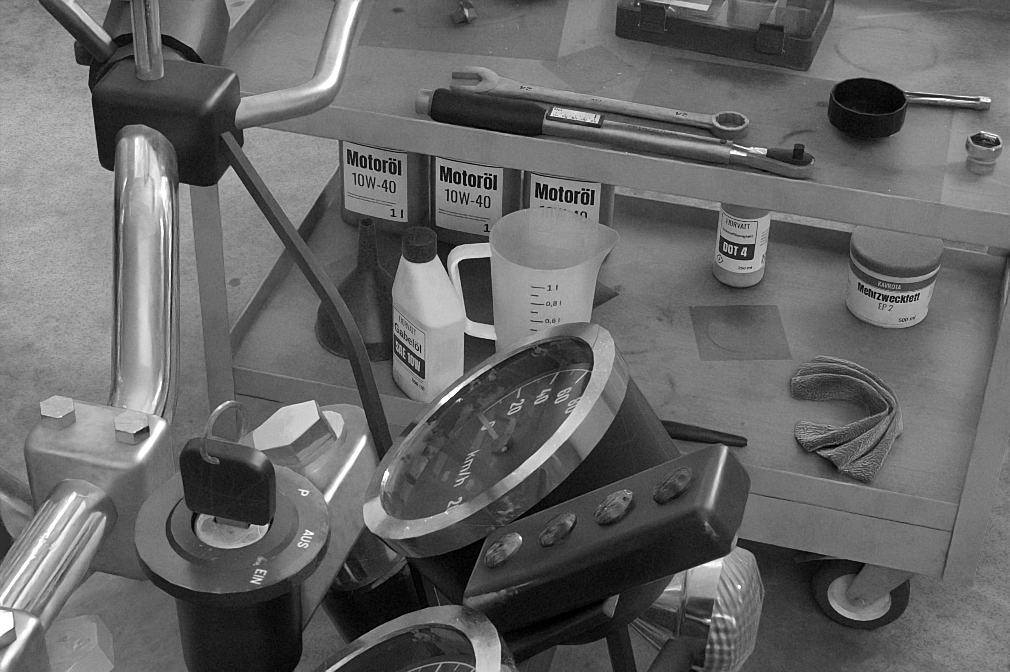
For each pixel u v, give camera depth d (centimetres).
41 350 231.9
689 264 215.0
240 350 200.2
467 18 189.5
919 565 184.4
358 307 198.1
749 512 186.2
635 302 208.9
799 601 200.1
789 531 186.3
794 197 163.6
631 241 218.5
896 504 180.5
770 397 195.9
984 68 185.7
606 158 166.3
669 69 184.0
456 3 194.2
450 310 186.1
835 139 174.1
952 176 169.4
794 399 195.7
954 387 198.0
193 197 181.0
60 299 240.5
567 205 209.5
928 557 183.5
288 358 199.3
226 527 50.3
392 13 192.1
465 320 196.6
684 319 206.5
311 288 209.6
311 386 191.7
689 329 205.1
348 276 199.5
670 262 215.3
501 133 167.8
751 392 196.5
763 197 164.4
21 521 63.9
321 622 196.0
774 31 182.2
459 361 190.1
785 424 192.4
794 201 163.8
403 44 186.9
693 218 220.4
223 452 48.8
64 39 295.8
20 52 292.1
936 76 184.2
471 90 178.3
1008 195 167.1
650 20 186.0
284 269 211.3
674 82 182.0
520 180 213.8
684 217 220.6
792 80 182.9
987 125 176.8
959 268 214.8
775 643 195.1
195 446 49.0
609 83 181.5
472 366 199.0
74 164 266.4
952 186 168.0
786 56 183.9
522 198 225.1
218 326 189.9
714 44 185.7
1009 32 191.9
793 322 206.6
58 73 287.2
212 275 186.1
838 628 197.1
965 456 189.0
